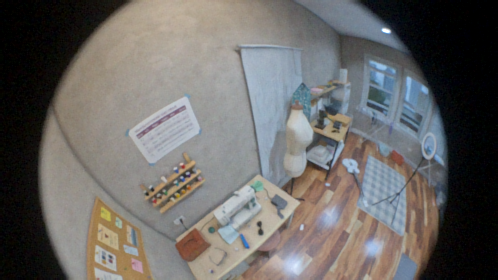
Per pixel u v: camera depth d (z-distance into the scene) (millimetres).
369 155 2215
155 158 737
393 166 1764
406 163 1624
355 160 2236
